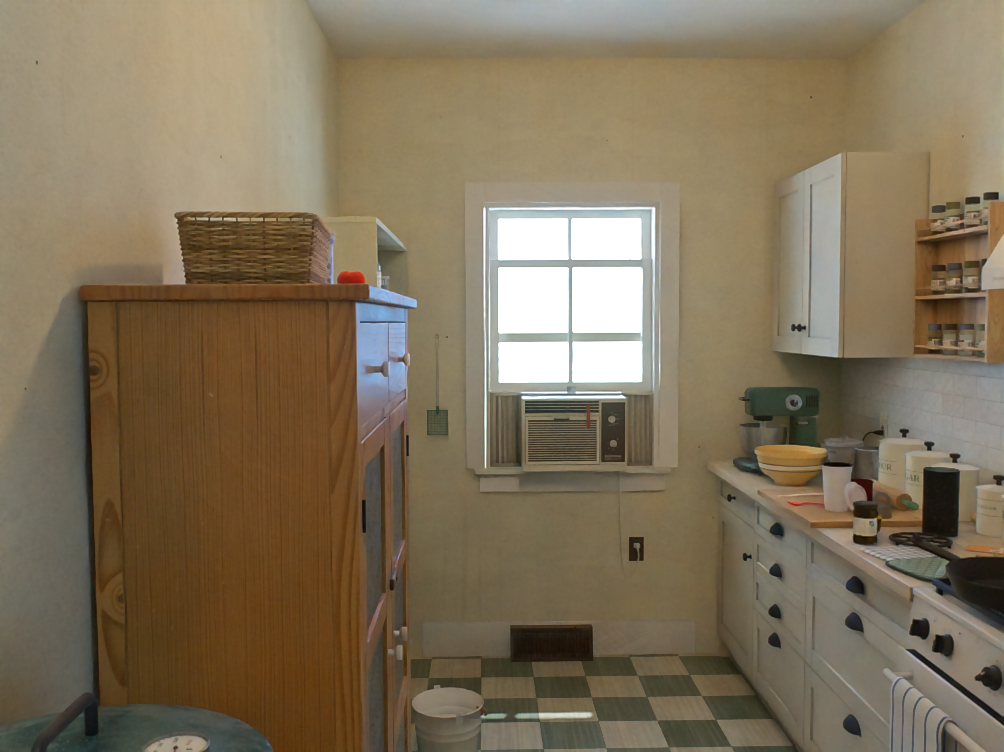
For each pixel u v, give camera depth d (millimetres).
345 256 2983
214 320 1485
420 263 4210
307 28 3456
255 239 1595
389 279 4162
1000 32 2938
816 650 3013
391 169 4183
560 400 4134
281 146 3001
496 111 4176
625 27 3743
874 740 2545
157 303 1482
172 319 1484
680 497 4297
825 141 4210
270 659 1520
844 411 4221
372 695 1749
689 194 4214
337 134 4160
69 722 771
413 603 4304
